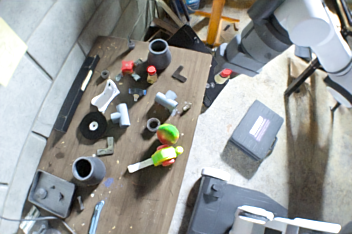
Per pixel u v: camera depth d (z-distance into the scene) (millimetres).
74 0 646
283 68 1721
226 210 1179
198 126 1554
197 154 1480
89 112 748
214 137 1519
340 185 1326
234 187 1226
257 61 378
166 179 655
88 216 617
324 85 1651
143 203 630
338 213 1249
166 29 1539
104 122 718
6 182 534
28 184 647
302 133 1499
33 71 567
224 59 404
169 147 636
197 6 1936
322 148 1446
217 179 1208
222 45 413
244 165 1436
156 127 701
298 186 1356
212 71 1570
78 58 797
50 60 633
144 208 625
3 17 393
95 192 645
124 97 764
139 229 601
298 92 1607
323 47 295
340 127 1500
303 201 1313
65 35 669
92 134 703
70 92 779
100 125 713
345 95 349
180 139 701
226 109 1594
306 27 233
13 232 577
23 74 529
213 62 1569
